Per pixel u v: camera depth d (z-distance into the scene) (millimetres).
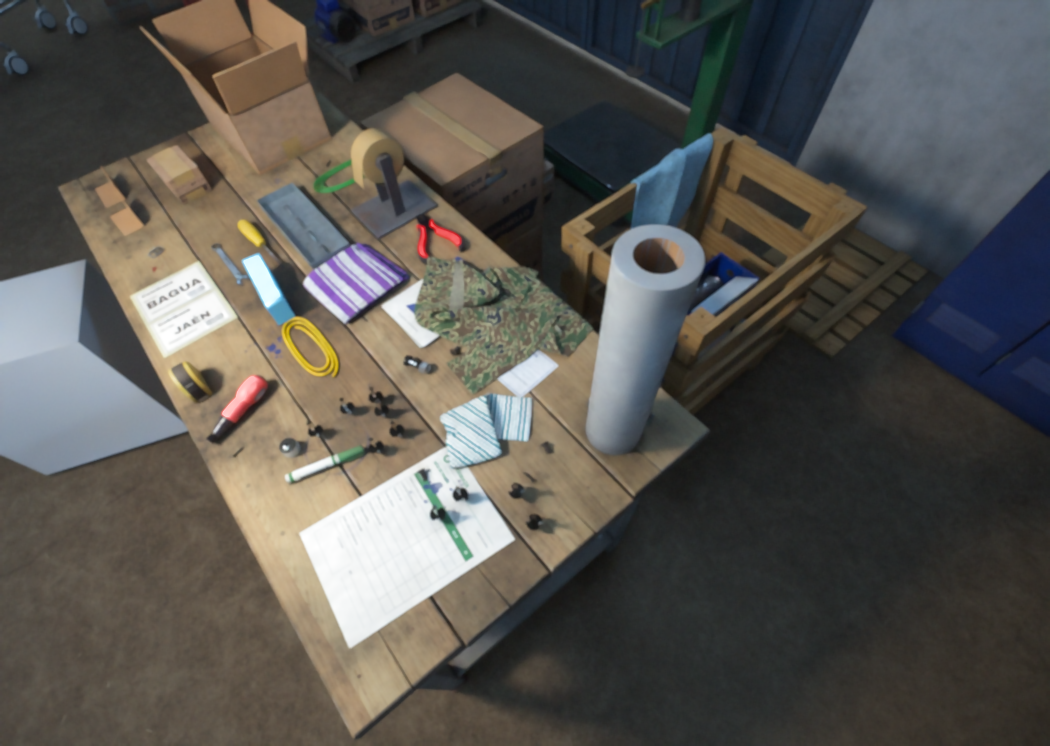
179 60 1383
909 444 1823
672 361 1422
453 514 902
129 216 1344
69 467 1897
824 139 2251
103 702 1539
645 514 1744
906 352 2014
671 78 2837
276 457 975
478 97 1718
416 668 784
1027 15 1579
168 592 1692
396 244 1247
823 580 1611
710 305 1642
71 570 1744
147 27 3689
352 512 913
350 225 1289
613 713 1461
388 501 920
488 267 1161
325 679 782
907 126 1984
